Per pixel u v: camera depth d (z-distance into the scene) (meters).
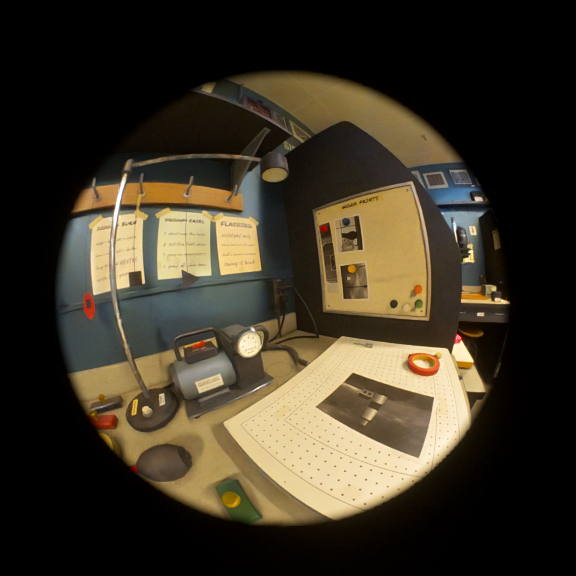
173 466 0.065
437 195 0.888
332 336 0.538
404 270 0.318
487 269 0.572
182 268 0.339
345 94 0.335
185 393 0.186
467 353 0.260
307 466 0.090
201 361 0.229
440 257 0.235
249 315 0.497
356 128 0.264
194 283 0.361
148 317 0.278
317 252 0.528
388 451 0.078
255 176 0.478
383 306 0.381
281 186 0.580
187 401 0.212
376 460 0.074
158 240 0.284
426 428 0.079
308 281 0.582
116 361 0.201
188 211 0.331
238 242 0.456
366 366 0.256
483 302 0.471
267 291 0.545
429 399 0.118
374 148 0.263
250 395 0.262
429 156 0.651
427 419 0.090
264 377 0.293
